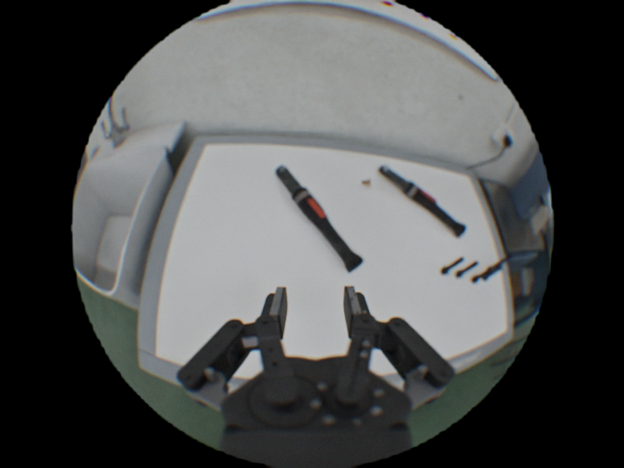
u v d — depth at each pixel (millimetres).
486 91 374
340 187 498
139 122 476
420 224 478
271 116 545
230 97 480
